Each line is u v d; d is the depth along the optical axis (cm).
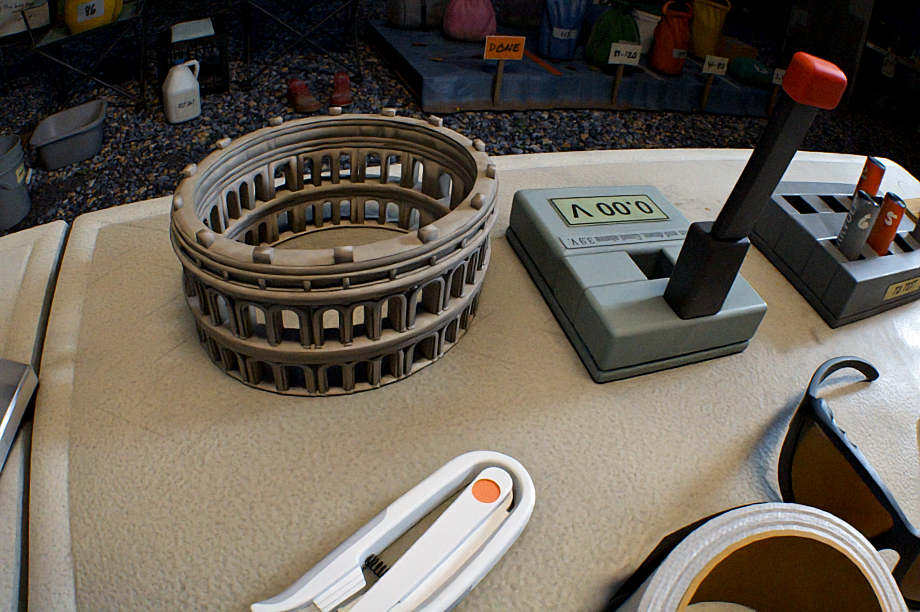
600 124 242.7
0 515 14.5
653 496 19.9
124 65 266.5
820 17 356.8
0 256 25.3
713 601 16.6
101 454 17.9
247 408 20.8
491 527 17.6
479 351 24.7
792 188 34.1
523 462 20.6
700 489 20.3
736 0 628.9
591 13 312.1
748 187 18.7
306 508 18.1
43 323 22.9
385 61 271.3
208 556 16.1
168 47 204.4
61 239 27.6
